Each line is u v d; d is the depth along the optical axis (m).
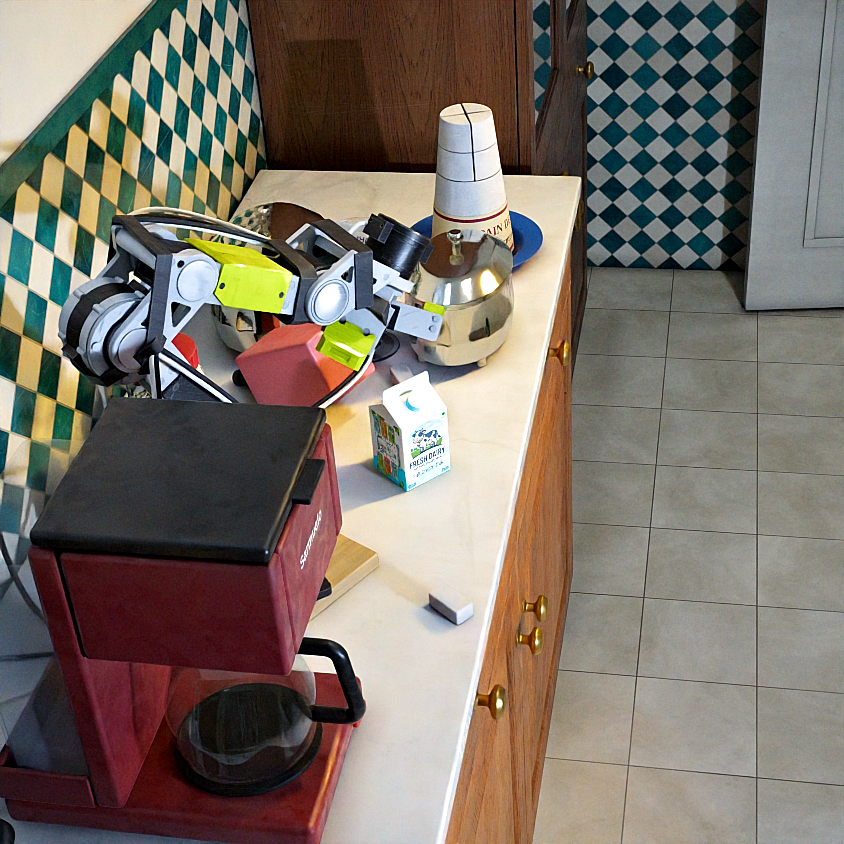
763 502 2.902
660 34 3.324
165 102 1.886
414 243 1.417
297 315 1.354
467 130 1.879
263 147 2.305
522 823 1.997
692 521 2.869
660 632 2.627
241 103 2.187
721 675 2.533
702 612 2.662
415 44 2.169
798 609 2.652
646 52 3.353
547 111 2.438
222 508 1.066
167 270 1.233
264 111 2.275
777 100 3.164
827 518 2.851
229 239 1.802
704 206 3.546
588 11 3.323
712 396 3.205
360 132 2.267
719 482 2.962
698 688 2.512
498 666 1.656
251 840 1.211
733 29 3.287
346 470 1.637
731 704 2.478
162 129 1.881
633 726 2.452
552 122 2.504
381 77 2.208
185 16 1.940
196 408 1.172
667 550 2.805
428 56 2.176
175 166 1.933
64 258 1.616
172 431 1.148
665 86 3.392
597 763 2.393
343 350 1.397
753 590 2.700
